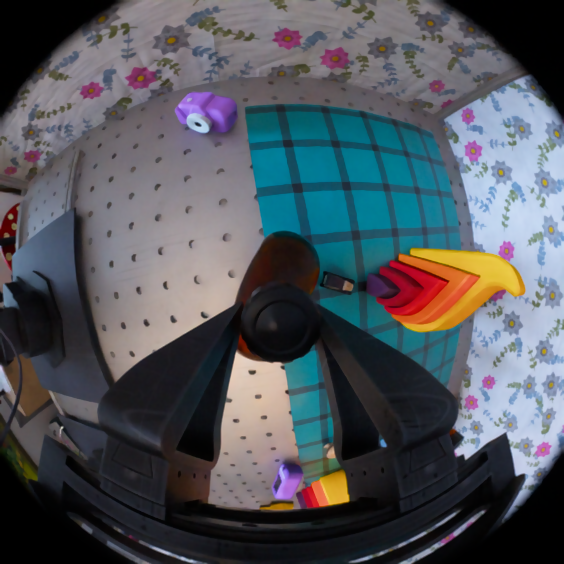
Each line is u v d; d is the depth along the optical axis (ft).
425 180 1.006
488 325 1.046
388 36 0.315
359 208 0.960
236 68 0.679
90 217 0.755
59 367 0.702
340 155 0.917
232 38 0.420
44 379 0.664
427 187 1.013
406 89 0.777
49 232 0.621
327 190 0.926
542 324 0.454
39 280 0.608
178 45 0.358
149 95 0.664
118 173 0.757
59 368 0.703
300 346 0.247
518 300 0.720
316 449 1.102
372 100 0.902
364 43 0.435
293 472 0.963
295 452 1.084
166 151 0.792
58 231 0.641
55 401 0.708
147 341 0.882
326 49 0.544
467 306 0.636
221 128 0.768
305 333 0.247
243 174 0.869
